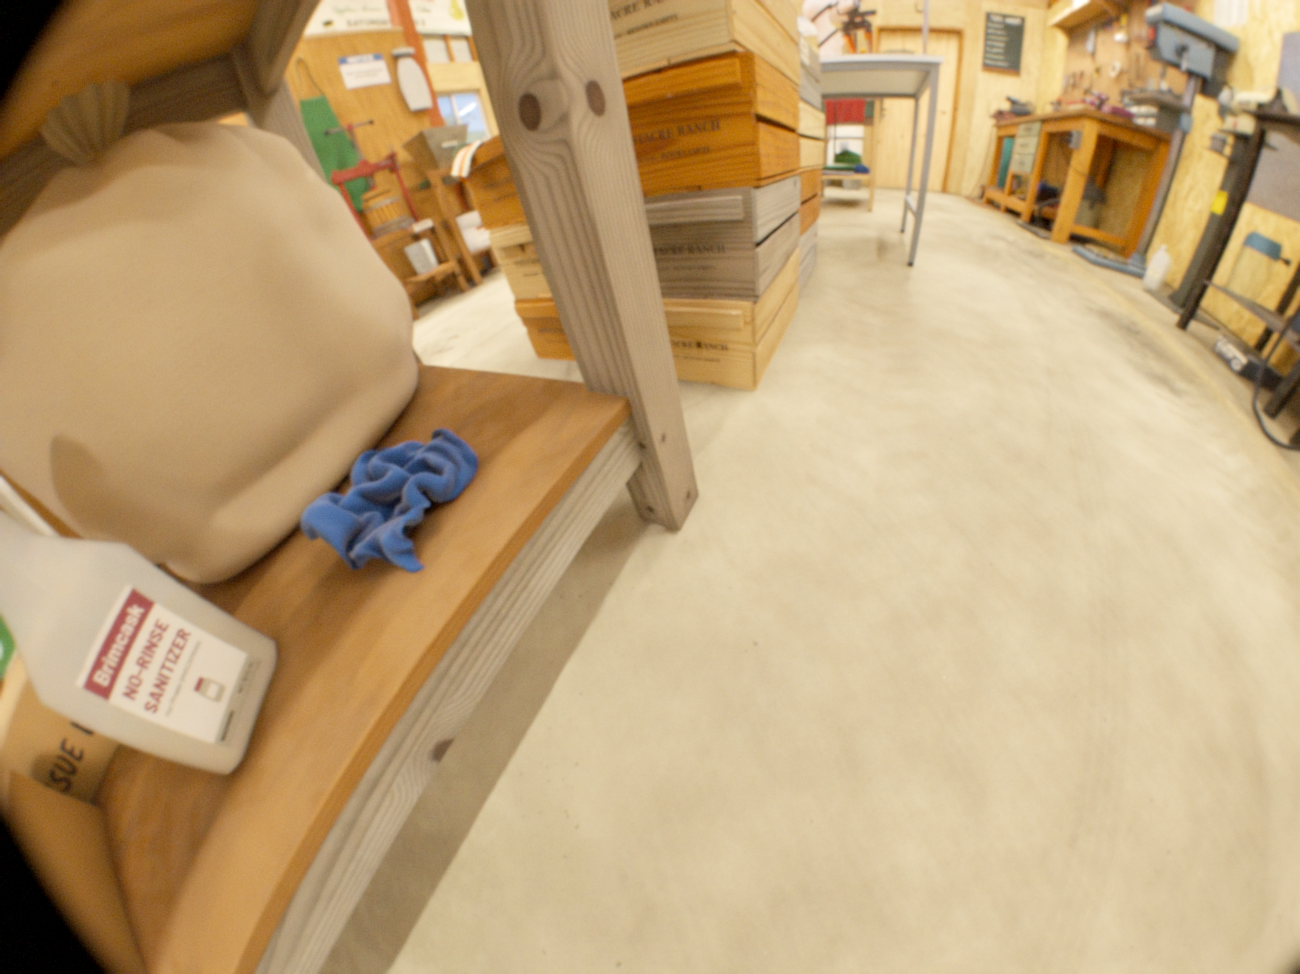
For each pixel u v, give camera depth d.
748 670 0.343
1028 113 2.267
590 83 0.165
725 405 0.676
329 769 0.112
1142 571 0.310
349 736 0.127
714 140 0.414
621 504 0.529
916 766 0.249
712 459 0.575
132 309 0.077
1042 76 2.112
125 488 0.093
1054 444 0.497
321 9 1.159
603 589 0.430
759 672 0.340
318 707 0.137
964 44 2.319
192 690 0.085
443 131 1.430
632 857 0.224
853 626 0.360
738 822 0.241
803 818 0.236
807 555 0.432
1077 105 1.137
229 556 0.184
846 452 0.550
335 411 0.274
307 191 0.210
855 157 2.349
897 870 0.189
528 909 0.184
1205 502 0.340
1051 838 0.165
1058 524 0.393
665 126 0.417
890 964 0.131
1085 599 0.314
